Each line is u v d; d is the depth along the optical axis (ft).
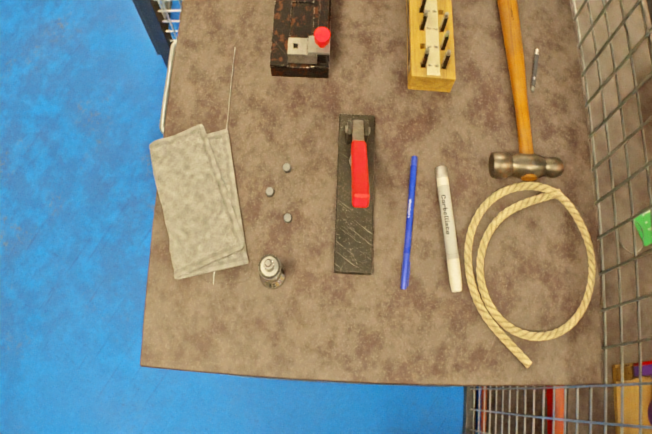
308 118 2.466
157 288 2.302
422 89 2.486
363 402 5.190
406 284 2.277
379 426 5.137
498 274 2.304
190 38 2.566
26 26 6.165
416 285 2.298
